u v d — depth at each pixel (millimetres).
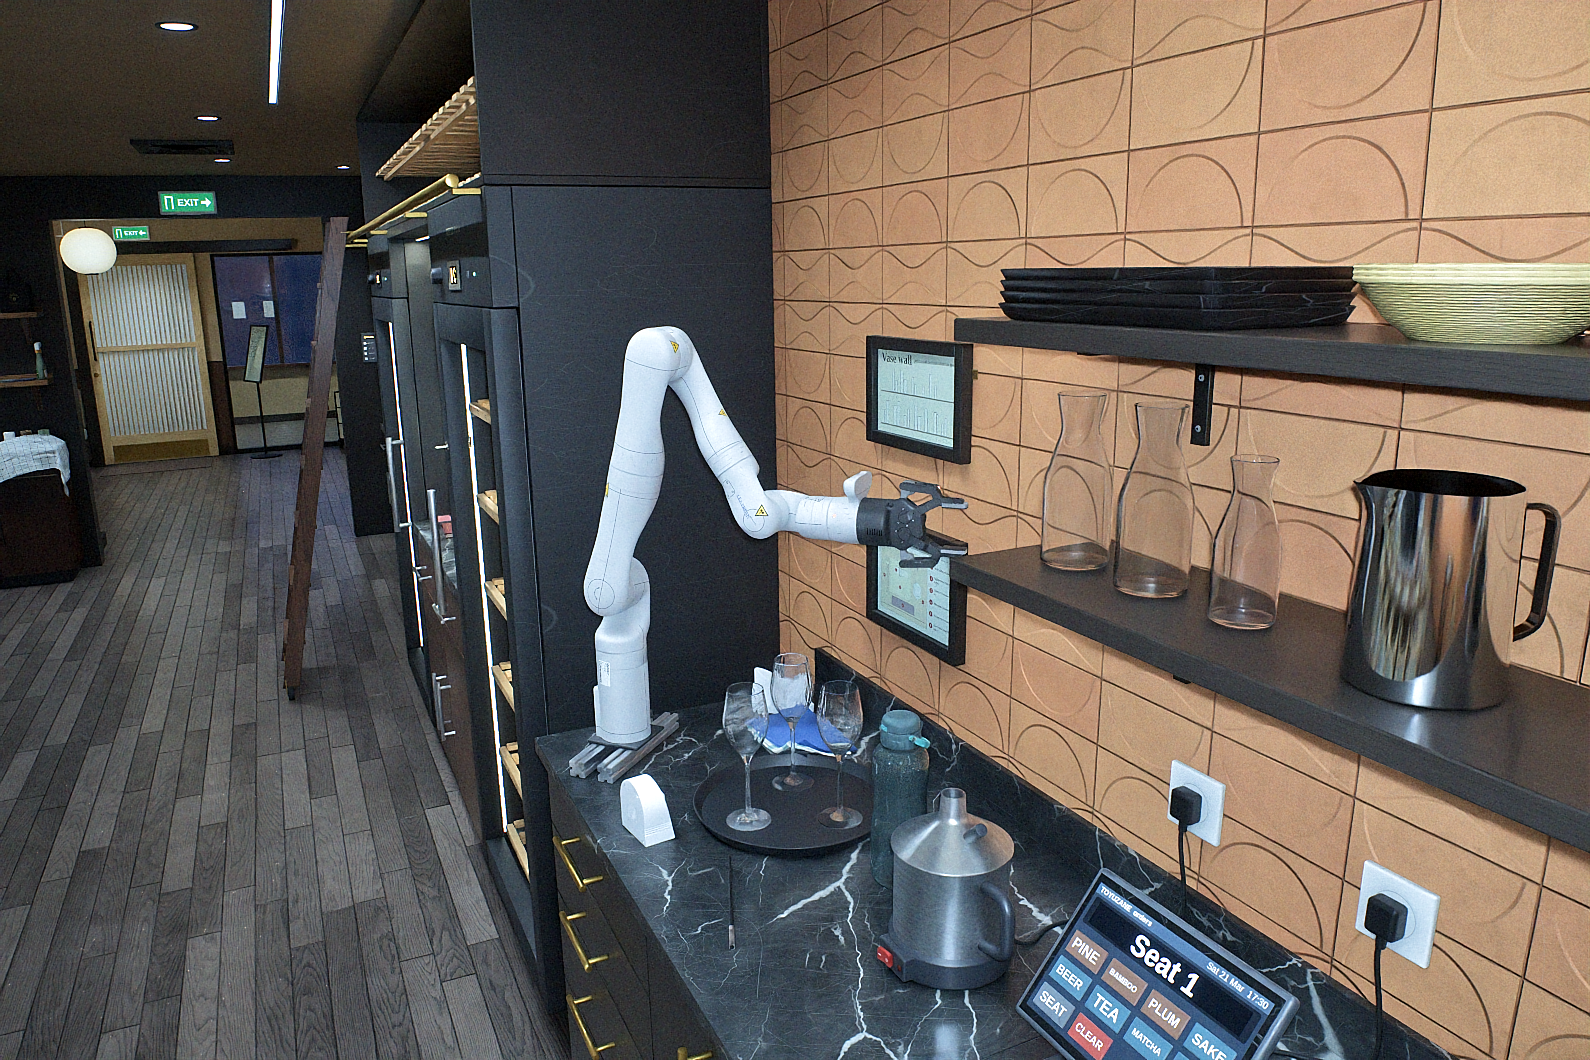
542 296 2082
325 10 2741
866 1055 1194
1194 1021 1015
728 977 1335
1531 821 729
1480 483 911
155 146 5055
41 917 3005
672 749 1988
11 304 6270
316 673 4919
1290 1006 958
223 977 2745
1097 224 1388
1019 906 1473
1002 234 1568
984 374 1650
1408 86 986
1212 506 1269
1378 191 1028
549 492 2168
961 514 1751
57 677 4900
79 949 2857
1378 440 1062
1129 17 1291
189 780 3860
